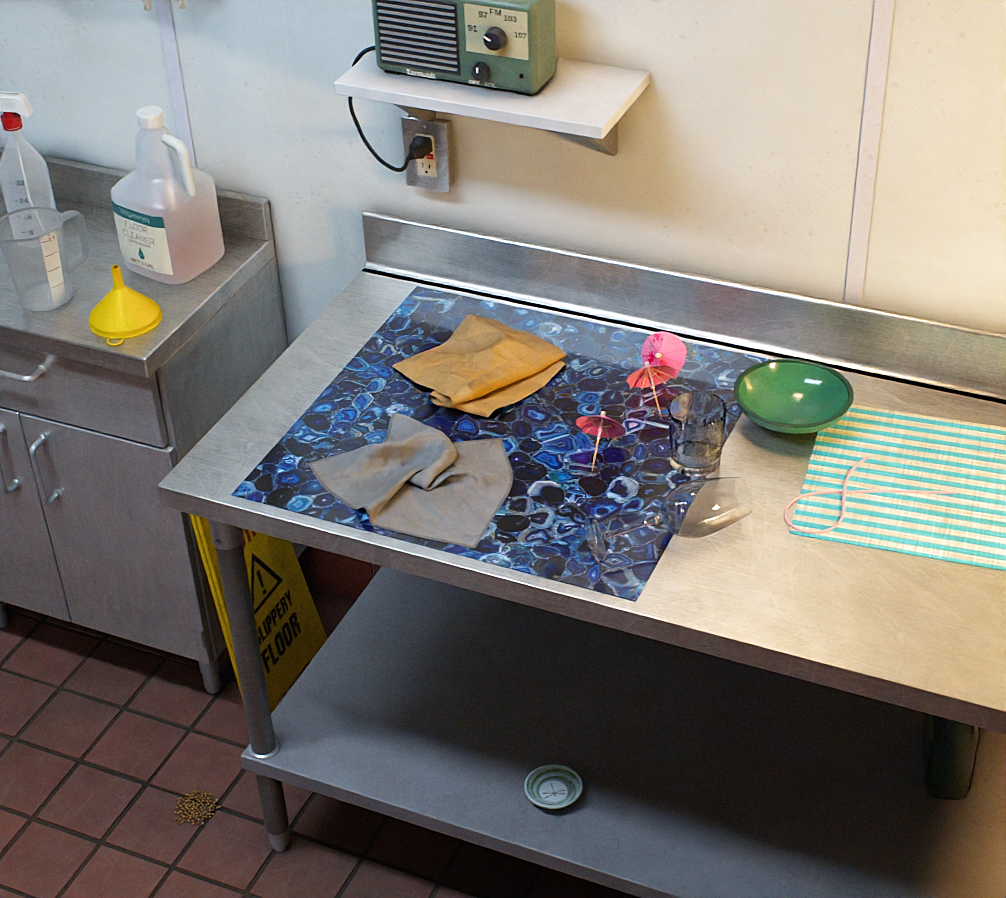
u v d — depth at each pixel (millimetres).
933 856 2760
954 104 2491
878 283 2712
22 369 3032
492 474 2576
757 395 2684
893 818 2824
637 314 2897
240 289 3099
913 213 2617
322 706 3069
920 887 2712
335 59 2886
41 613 3674
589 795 2885
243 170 3108
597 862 2773
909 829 2805
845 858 2763
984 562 2388
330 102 2942
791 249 2740
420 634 3208
